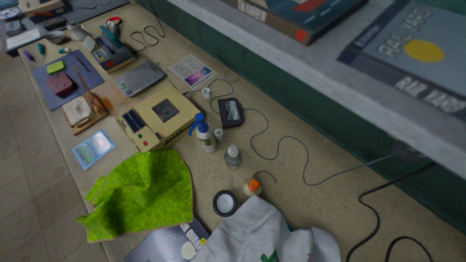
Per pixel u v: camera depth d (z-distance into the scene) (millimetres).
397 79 126
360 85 135
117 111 512
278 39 169
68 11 833
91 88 562
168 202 364
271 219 329
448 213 326
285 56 158
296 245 277
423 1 186
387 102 125
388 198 361
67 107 494
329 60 151
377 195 365
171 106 464
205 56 623
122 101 531
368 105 129
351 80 138
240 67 538
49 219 1100
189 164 418
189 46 657
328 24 157
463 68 120
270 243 290
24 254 1009
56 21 762
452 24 146
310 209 357
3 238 1056
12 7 891
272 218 330
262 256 278
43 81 589
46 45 702
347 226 339
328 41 164
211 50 607
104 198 355
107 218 320
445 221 343
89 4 870
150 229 337
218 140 448
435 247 317
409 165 323
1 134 1452
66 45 696
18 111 1573
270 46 165
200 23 547
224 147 437
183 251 319
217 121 478
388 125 128
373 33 145
